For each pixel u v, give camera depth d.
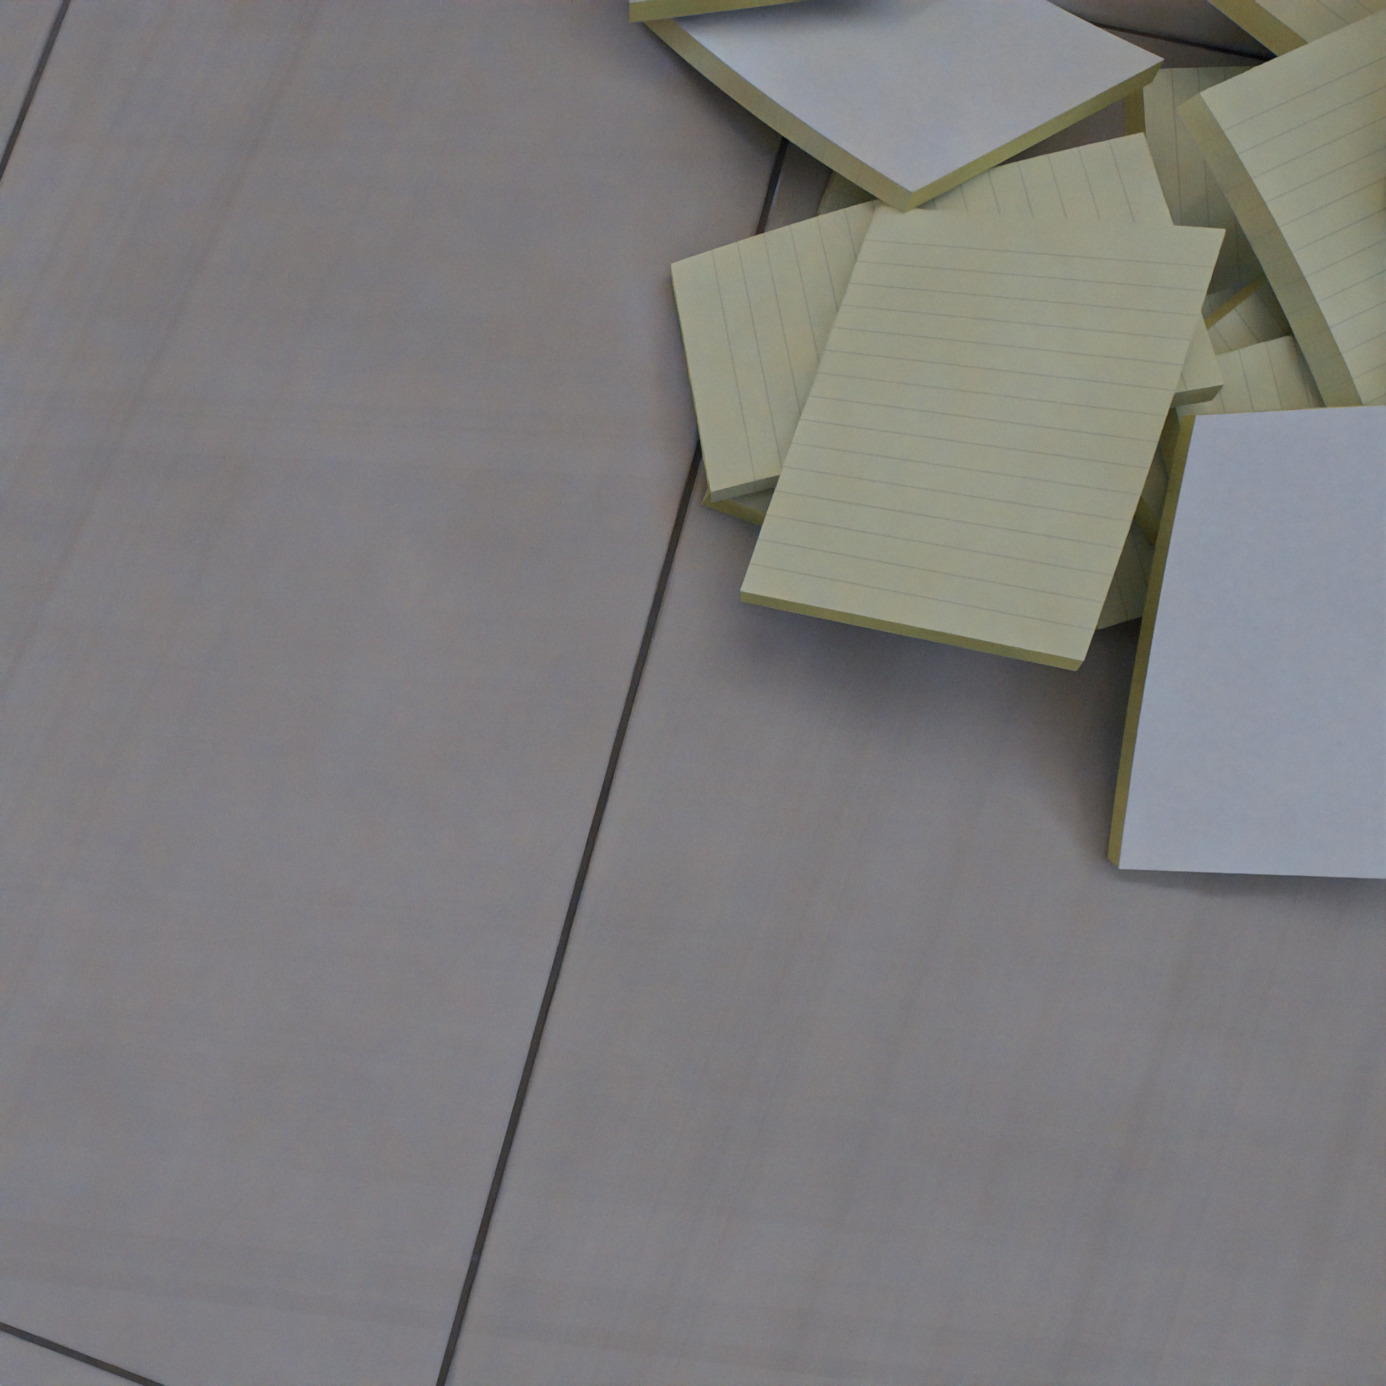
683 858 0.456
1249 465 0.392
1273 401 0.417
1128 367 0.402
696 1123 0.439
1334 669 0.402
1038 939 0.440
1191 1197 0.421
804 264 0.465
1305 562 0.396
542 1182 0.439
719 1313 0.427
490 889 0.460
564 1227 0.436
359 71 0.529
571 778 0.465
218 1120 0.453
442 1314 0.434
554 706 0.471
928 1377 0.418
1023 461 0.407
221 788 0.476
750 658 0.467
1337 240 0.403
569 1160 0.440
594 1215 0.436
